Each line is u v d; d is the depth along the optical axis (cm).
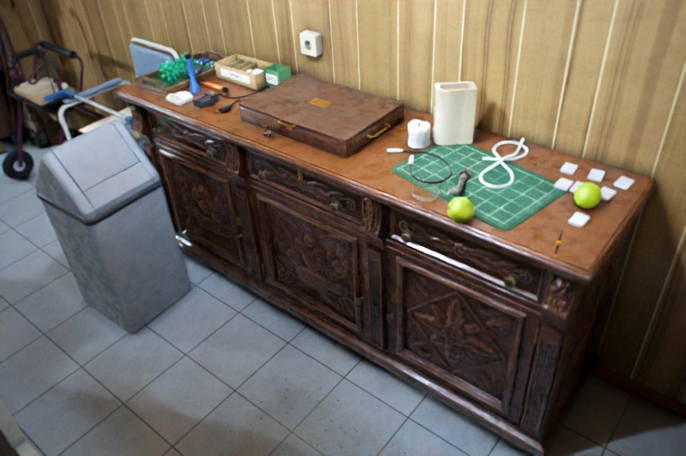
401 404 220.5
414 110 216.3
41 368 243.9
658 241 182.8
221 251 267.2
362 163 188.0
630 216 159.0
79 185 218.6
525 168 180.5
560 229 155.5
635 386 215.7
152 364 242.5
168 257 257.0
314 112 204.1
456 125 189.8
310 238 217.6
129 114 305.7
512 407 191.2
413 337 207.7
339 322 233.6
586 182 172.6
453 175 179.1
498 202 166.5
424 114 213.3
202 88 242.9
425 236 178.0
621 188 169.2
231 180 232.4
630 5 155.0
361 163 188.0
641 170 175.1
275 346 246.8
